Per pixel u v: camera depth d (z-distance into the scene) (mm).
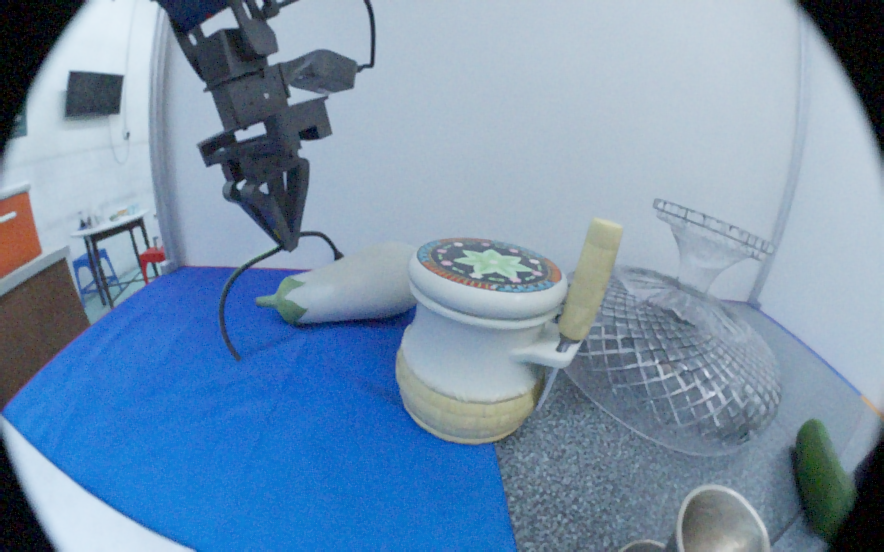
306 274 256
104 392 133
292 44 245
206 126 275
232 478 122
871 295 155
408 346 176
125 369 162
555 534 116
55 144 808
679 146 327
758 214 383
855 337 190
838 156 192
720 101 282
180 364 188
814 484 71
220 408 163
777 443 139
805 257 326
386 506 130
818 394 182
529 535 117
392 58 270
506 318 130
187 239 346
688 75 269
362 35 252
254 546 92
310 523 112
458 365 150
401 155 330
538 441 175
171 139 271
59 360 131
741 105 279
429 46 266
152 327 220
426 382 157
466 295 127
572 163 344
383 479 144
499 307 125
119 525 59
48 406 89
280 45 243
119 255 1899
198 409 156
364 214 361
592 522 120
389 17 243
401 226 373
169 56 209
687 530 78
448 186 352
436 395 156
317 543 104
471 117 312
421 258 155
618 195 366
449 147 329
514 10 243
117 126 1478
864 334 168
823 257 276
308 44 248
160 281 309
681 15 218
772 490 102
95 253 1114
